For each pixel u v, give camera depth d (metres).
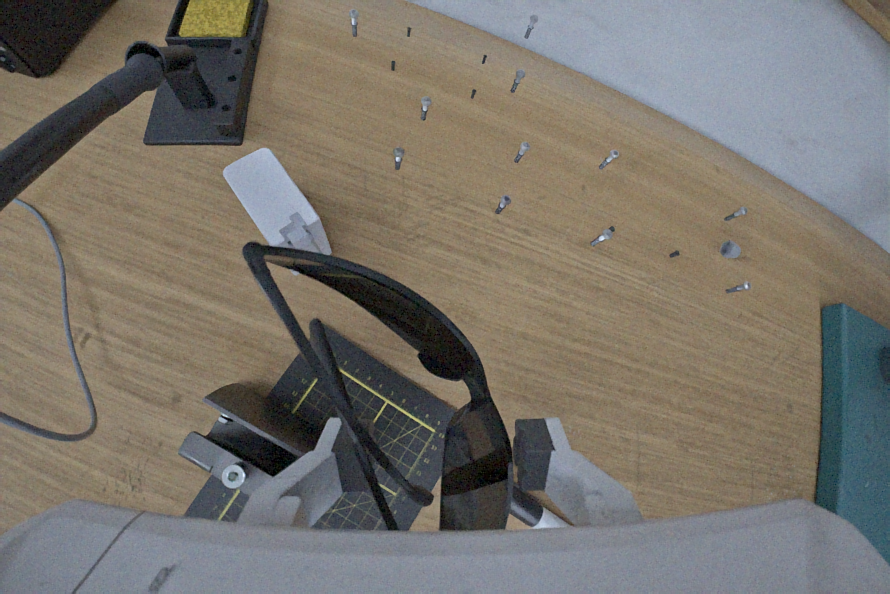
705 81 0.356
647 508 0.276
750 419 0.320
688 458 0.295
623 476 0.278
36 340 0.207
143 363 0.223
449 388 0.266
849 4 0.222
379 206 0.289
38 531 0.058
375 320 0.266
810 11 0.253
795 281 0.382
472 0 0.351
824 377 0.352
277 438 0.192
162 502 0.205
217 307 0.243
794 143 0.383
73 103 0.136
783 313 0.364
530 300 0.298
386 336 0.265
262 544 0.066
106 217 0.238
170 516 0.070
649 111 0.390
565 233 0.322
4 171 0.099
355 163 0.294
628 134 0.372
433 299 0.280
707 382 0.318
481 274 0.294
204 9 0.280
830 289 0.396
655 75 0.370
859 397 0.326
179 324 0.234
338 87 0.308
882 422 0.329
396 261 0.281
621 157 0.361
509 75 0.355
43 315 0.212
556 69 0.373
